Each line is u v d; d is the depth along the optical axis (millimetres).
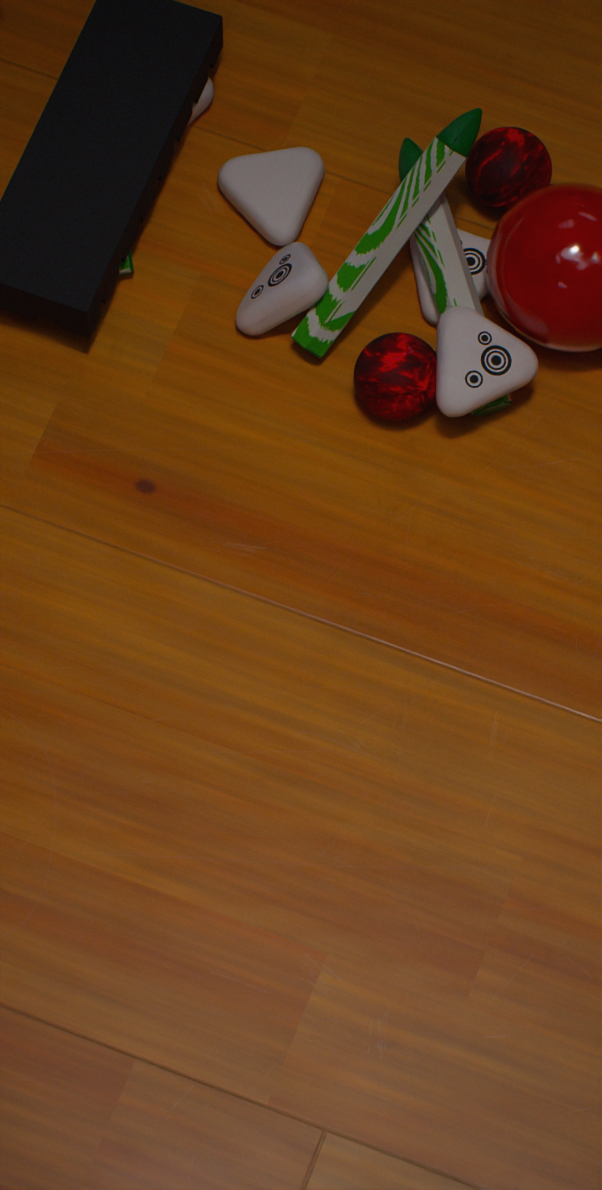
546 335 1352
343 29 1445
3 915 1296
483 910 1299
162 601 1345
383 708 1329
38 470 1366
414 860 1306
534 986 1288
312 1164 1261
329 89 1434
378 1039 1279
